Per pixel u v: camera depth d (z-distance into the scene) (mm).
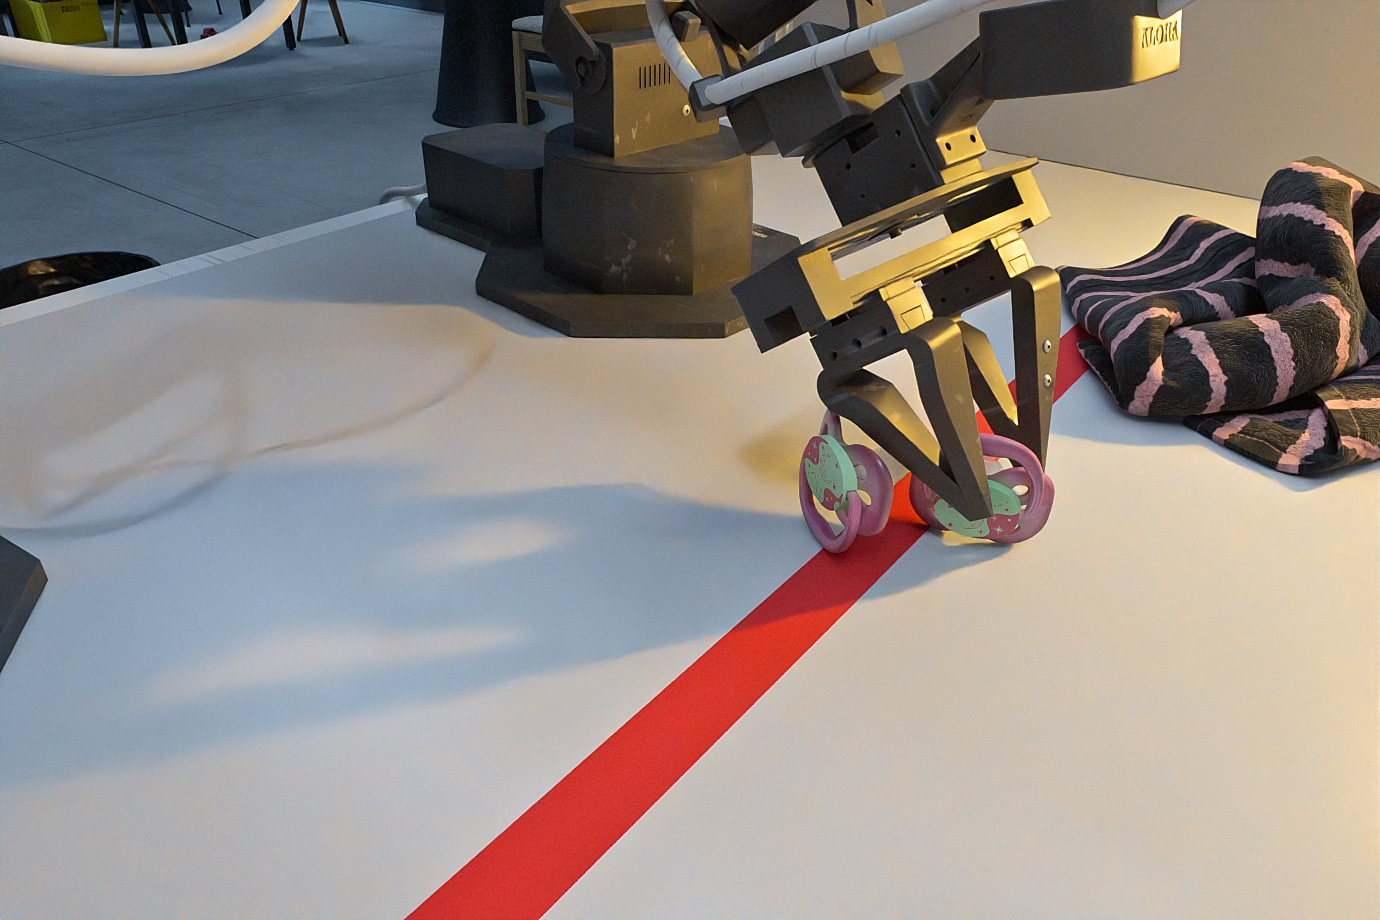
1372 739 301
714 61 569
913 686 315
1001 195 391
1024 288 362
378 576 355
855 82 324
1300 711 310
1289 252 489
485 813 269
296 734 291
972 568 368
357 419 451
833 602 349
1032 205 389
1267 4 736
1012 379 504
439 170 665
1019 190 386
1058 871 258
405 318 549
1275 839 269
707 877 254
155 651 319
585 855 258
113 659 315
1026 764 289
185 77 4791
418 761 283
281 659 317
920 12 295
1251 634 341
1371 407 440
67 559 358
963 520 373
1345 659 331
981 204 398
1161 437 457
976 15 866
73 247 2775
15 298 1464
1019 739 297
